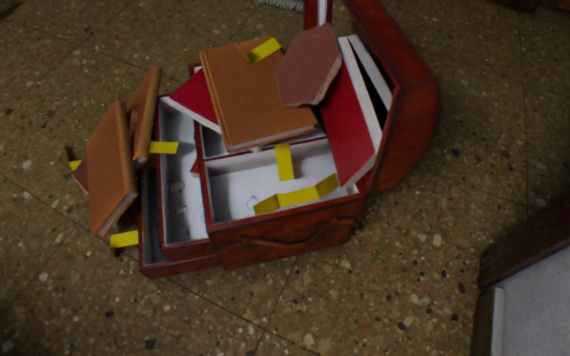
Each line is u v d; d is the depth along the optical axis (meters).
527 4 1.098
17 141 0.731
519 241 0.475
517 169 0.710
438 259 0.588
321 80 0.462
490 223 0.631
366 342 0.503
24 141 0.732
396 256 0.593
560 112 0.821
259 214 0.468
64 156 0.710
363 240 0.613
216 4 1.084
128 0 1.103
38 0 1.116
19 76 0.868
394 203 0.660
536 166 0.715
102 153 0.604
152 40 0.965
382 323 0.521
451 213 0.646
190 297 0.543
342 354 0.493
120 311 0.522
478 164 0.719
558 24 1.084
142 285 0.551
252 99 0.532
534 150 0.743
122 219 0.626
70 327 0.502
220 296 0.546
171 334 0.504
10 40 0.970
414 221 0.636
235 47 0.610
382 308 0.537
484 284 0.534
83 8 1.077
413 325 0.519
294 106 0.507
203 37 0.974
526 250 0.447
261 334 0.510
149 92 0.636
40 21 1.033
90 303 0.526
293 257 0.592
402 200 0.665
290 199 0.495
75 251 0.581
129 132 0.602
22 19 1.042
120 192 0.517
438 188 0.681
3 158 0.701
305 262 0.587
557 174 0.702
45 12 1.066
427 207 0.655
